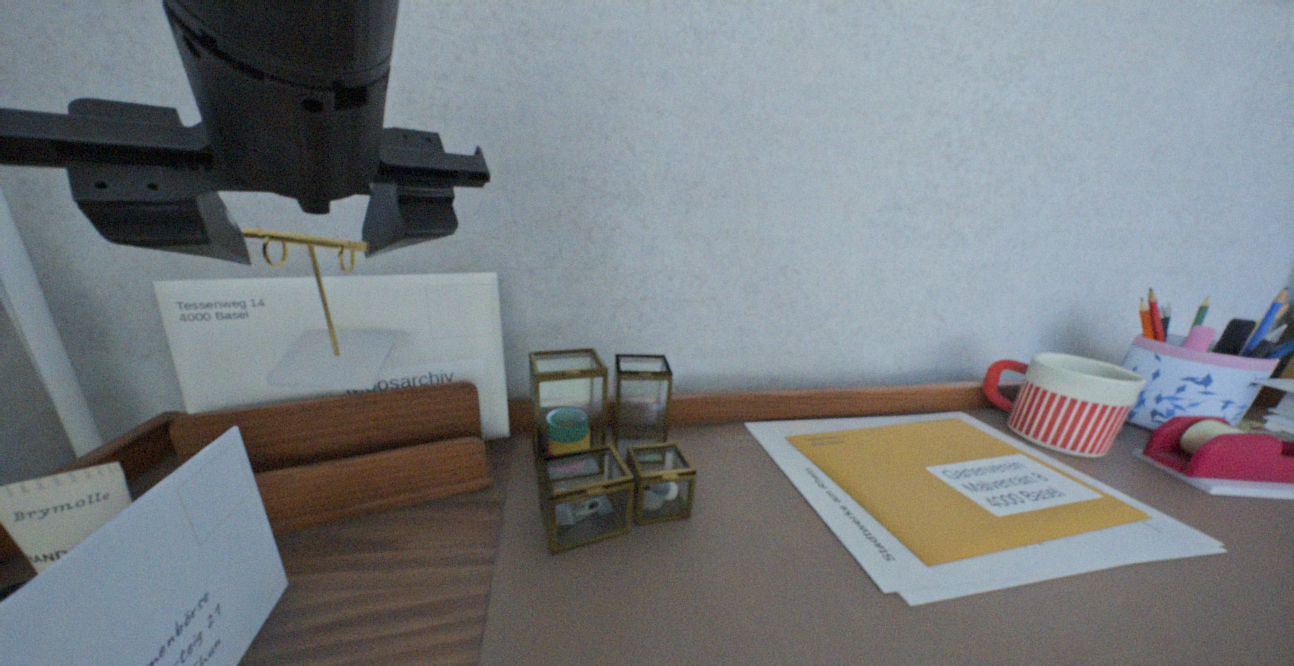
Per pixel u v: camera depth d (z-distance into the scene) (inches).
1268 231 24.61
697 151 17.50
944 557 11.04
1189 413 17.95
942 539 11.47
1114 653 8.94
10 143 4.94
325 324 12.26
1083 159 20.79
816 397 18.42
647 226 18.23
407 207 8.26
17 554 10.10
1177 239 23.63
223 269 16.02
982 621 9.52
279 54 4.28
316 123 5.17
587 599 9.63
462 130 15.77
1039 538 11.88
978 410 20.30
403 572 10.20
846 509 12.85
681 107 16.80
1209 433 14.90
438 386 13.00
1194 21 19.27
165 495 6.62
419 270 17.25
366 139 5.96
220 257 7.53
